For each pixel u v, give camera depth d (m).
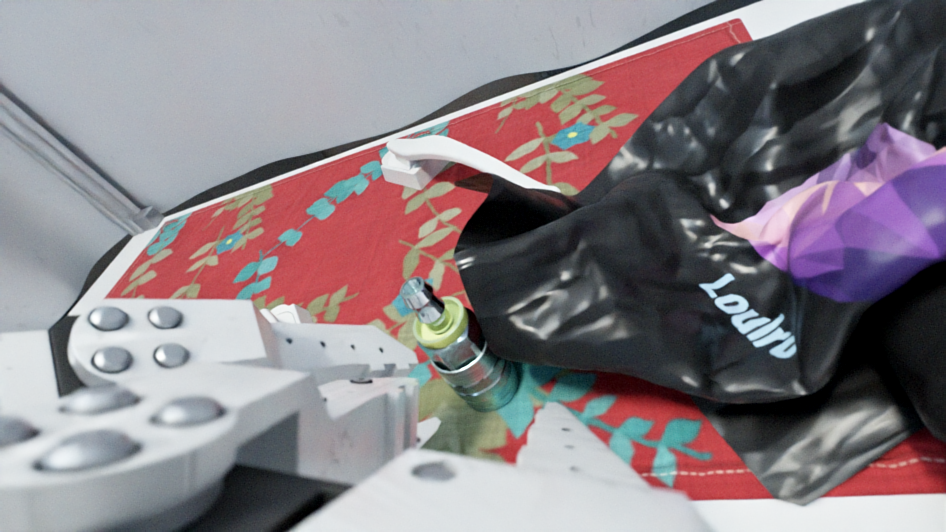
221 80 0.444
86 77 0.448
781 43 0.206
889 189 0.114
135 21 0.414
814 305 0.125
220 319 0.114
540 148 0.313
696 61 0.304
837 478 0.136
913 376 0.113
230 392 0.055
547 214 0.206
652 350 0.148
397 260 0.297
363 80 0.401
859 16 0.195
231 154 0.507
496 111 0.372
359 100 0.416
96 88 0.456
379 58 0.388
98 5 0.404
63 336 0.099
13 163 0.476
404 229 0.317
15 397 0.089
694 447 0.159
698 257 0.186
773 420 0.151
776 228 0.173
